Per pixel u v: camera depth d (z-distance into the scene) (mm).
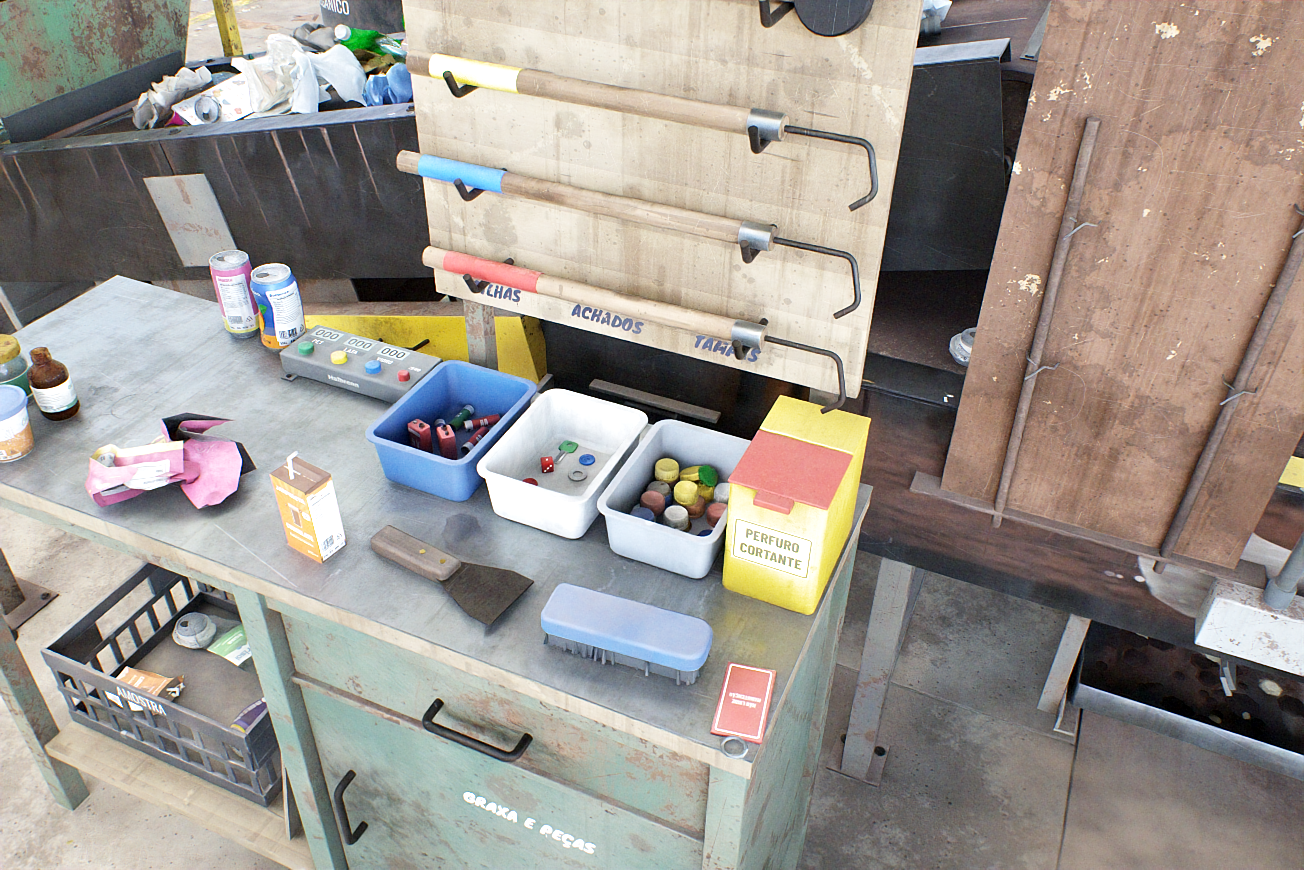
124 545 1363
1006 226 1283
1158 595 1543
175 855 1897
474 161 1305
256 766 1702
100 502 1306
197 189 2208
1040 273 1301
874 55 1042
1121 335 1307
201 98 2288
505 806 1356
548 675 1133
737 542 1187
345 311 2221
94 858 1891
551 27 1166
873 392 1551
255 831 1731
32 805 1972
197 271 2357
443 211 1368
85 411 1490
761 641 1176
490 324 1488
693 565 1230
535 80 1127
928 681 2237
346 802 1536
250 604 1296
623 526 1239
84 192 2366
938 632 2346
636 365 1705
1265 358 1251
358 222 2082
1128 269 1254
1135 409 1359
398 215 2031
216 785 1797
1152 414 1353
